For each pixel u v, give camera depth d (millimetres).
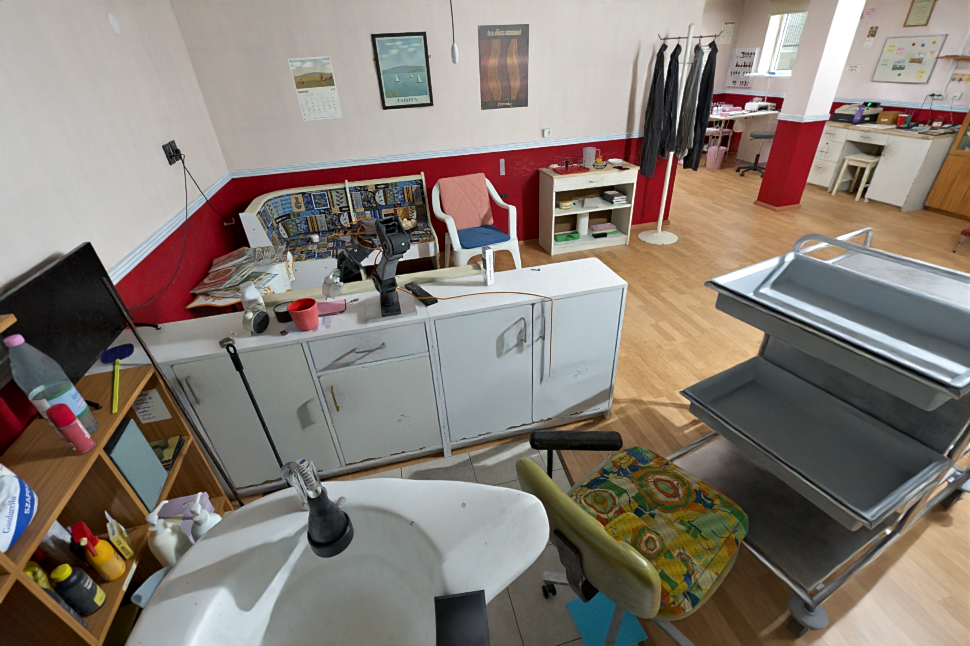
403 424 1955
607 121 4028
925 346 1181
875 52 5174
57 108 1667
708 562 1141
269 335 1652
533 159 4033
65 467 1139
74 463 1149
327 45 3232
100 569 1178
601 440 1296
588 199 4226
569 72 3738
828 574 1371
